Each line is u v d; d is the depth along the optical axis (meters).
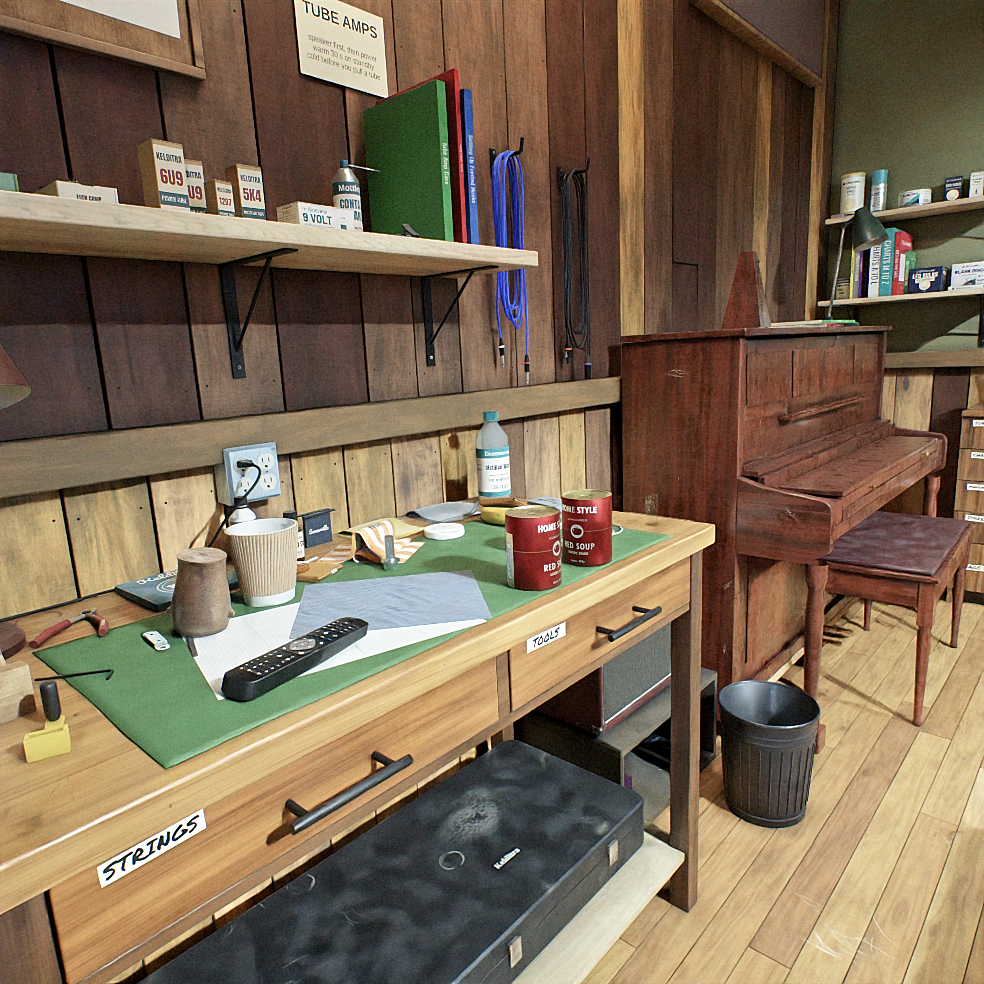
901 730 2.127
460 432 1.716
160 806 0.581
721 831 1.727
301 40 1.295
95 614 0.999
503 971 1.149
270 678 0.733
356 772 0.764
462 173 1.304
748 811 1.745
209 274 1.216
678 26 2.267
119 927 0.588
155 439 1.131
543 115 1.823
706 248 2.568
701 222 2.520
